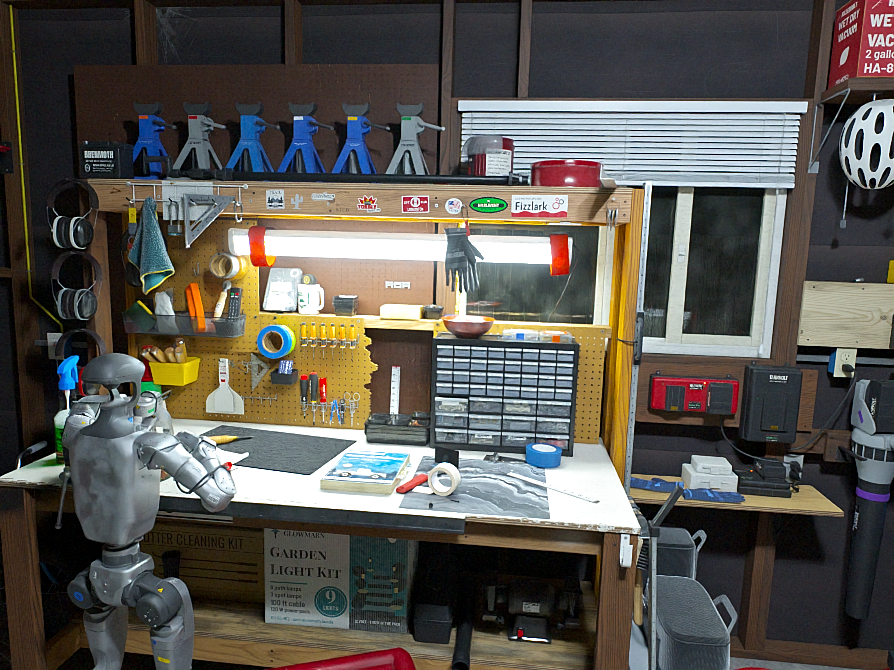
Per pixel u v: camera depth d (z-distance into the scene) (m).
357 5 2.369
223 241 2.332
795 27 2.212
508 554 2.612
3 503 1.808
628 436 2.040
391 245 2.130
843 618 2.491
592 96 2.321
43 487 1.779
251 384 2.406
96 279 2.099
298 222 2.453
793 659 2.446
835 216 2.285
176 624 1.631
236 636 2.062
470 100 2.286
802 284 2.247
